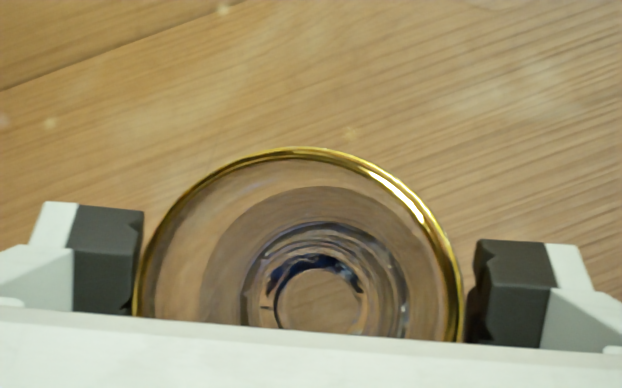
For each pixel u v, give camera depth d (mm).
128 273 192
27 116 301
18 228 300
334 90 297
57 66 302
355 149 296
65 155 300
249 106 298
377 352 155
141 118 300
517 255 202
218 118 299
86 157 300
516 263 199
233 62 299
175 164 299
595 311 187
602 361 159
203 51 300
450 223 294
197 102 299
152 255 191
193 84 299
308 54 298
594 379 154
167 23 301
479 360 156
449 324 187
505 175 294
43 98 301
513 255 202
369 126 296
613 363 159
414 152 295
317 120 297
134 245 193
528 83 295
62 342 151
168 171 299
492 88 295
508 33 296
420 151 295
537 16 296
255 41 299
